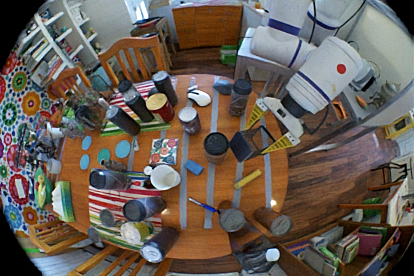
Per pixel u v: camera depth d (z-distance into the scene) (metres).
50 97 0.630
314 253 0.425
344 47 0.114
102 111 0.561
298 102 0.232
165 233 0.306
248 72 1.668
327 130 1.331
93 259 0.230
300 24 0.183
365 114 0.446
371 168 1.097
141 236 0.279
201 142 0.491
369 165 1.118
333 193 1.039
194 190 0.426
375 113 0.311
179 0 1.166
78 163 0.448
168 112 0.475
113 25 0.874
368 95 0.520
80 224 0.328
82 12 0.411
